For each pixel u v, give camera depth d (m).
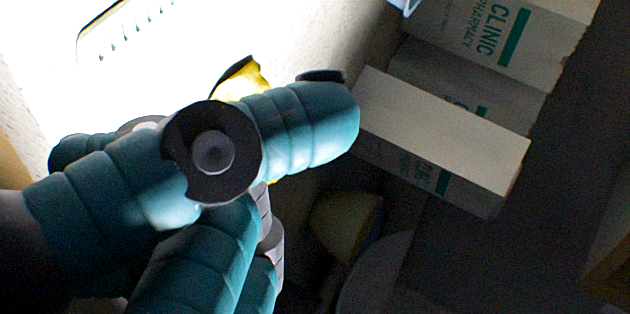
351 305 1.211
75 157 0.146
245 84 0.426
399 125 0.747
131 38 0.300
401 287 1.743
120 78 0.314
